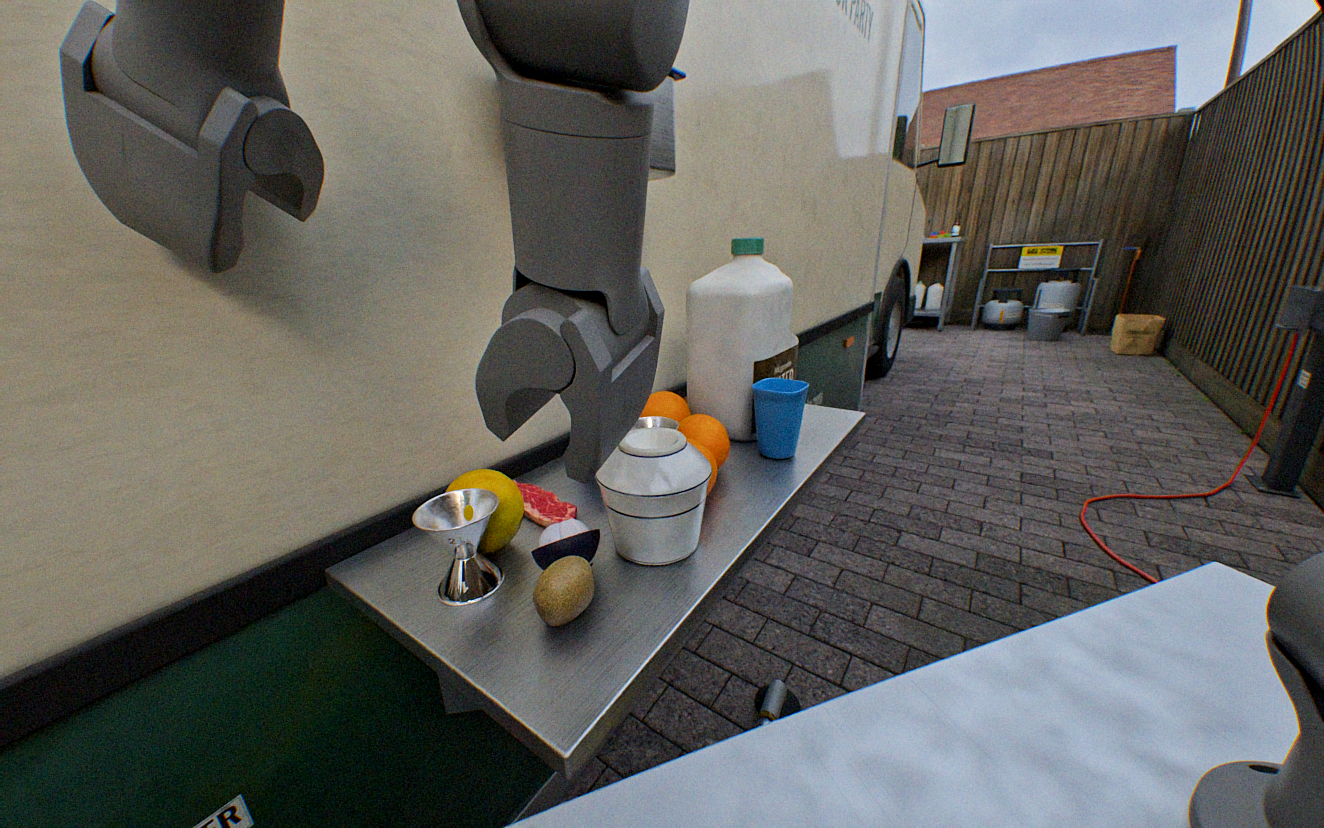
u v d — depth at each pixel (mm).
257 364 398
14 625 316
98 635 351
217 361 378
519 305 249
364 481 480
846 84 1404
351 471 469
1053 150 4494
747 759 257
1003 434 2293
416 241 483
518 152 198
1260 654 310
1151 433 2251
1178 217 3906
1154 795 235
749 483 578
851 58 1401
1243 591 364
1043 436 2254
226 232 297
